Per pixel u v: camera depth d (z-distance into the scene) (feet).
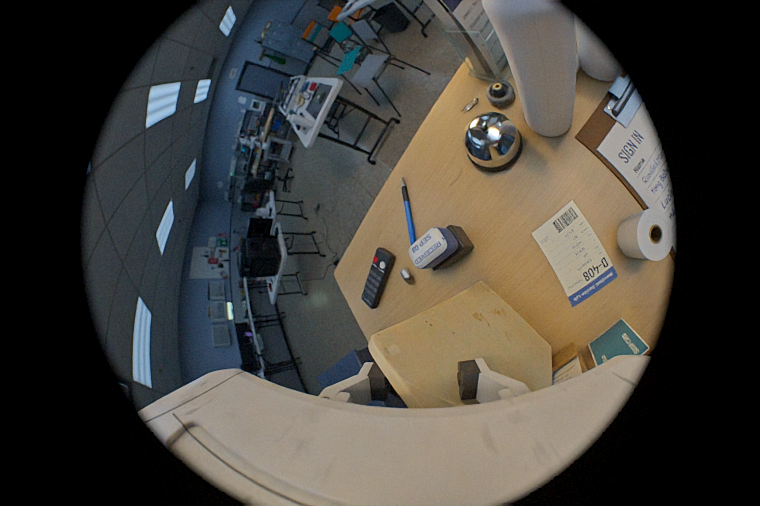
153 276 5.721
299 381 11.189
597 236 0.415
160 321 5.707
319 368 8.981
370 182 6.167
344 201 7.261
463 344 0.373
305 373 10.788
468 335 0.408
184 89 5.365
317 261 8.832
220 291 12.545
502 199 0.721
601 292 0.384
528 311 0.609
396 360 0.279
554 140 0.522
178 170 8.759
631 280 0.287
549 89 0.309
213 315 10.683
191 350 7.974
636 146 0.232
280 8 8.356
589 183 0.432
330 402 0.172
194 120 9.184
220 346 9.617
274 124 17.862
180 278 10.766
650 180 0.207
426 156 1.021
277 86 15.113
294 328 11.755
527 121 0.574
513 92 0.589
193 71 5.307
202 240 14.842
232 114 14.267
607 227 0.382
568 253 0.504
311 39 5.874
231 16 5.218
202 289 11.761
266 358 11.202
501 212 0.726
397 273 1.157
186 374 6.562
